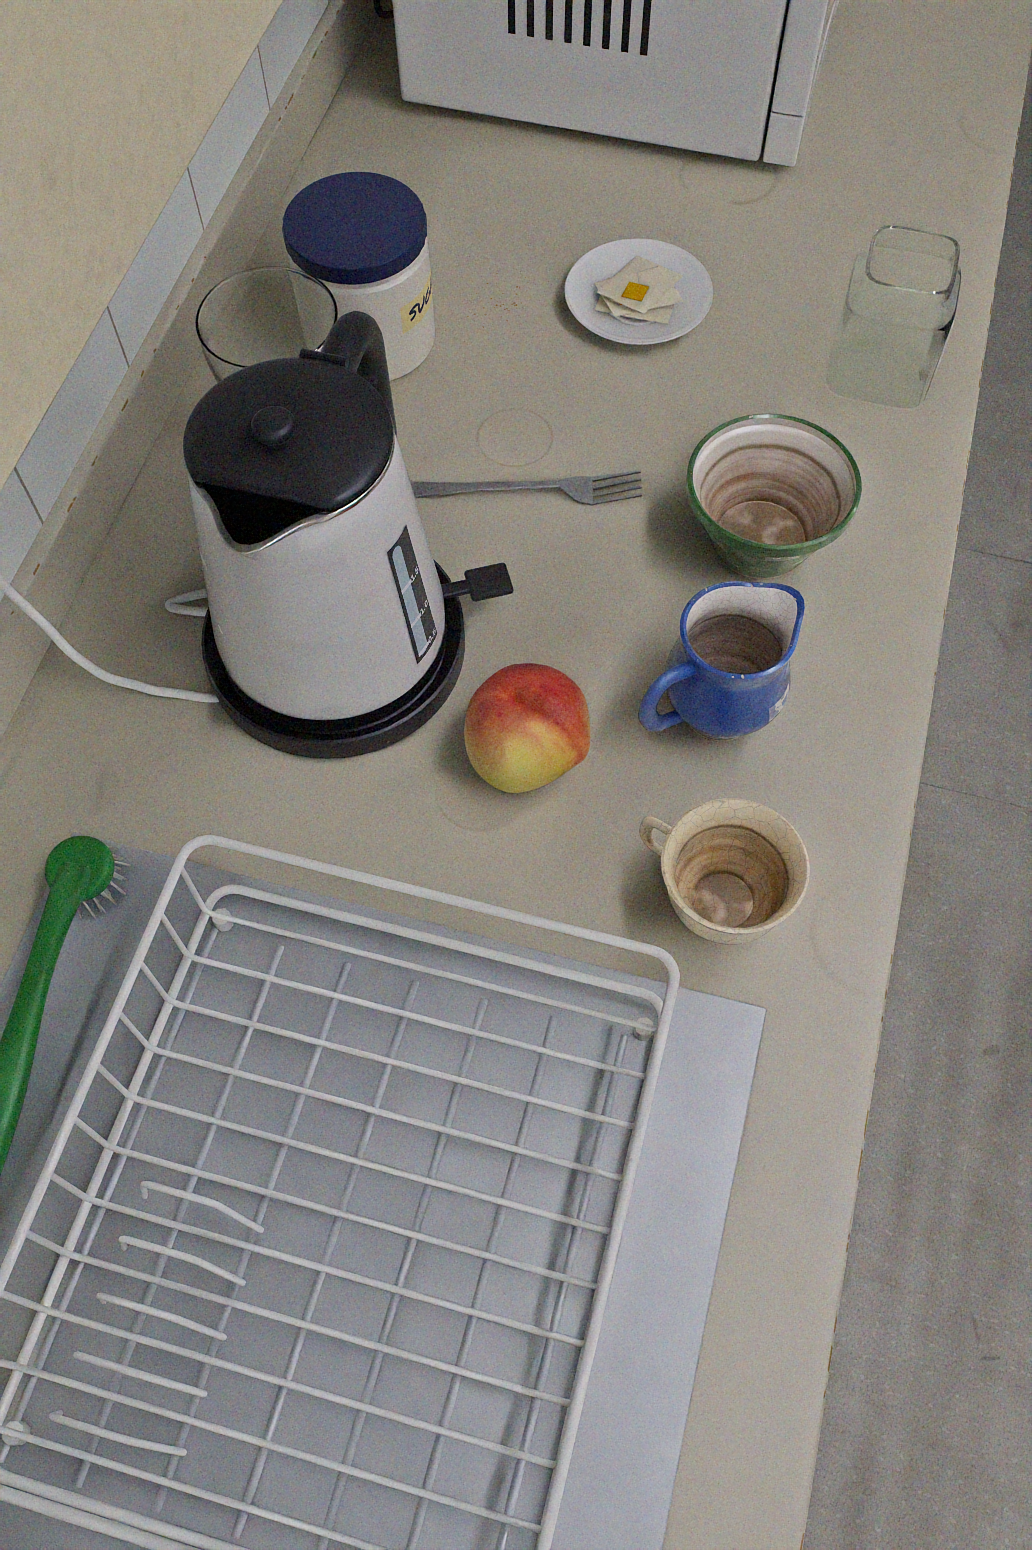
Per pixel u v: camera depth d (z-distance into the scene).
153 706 0.928
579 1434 0.713
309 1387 0.713
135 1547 0.691
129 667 0.943
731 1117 0.791
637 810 0.888
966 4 1.286
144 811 0.891
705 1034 0.814
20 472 0.884
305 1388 0.712
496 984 0.830
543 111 1.175
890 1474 1.504
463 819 0.886
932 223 1.146
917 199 1.160
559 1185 0.773
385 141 1.200
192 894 0.813
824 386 1.061
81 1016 0.822
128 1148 0.784
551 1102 0.782
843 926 0.849
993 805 1.892
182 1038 0.816
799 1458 0.710
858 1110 0.795
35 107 0.291
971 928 1.806
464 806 0.891
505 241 1.140
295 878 0.867
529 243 1.138
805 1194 0.773
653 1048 0.723
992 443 2.199
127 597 0.971
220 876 0.865
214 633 0.885
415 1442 0.712
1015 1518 1.483
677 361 1.074
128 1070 0.807
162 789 0.898
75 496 0.939
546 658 0.944
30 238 0.300
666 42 1.091
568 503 1.008
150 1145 0.786
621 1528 0.693
